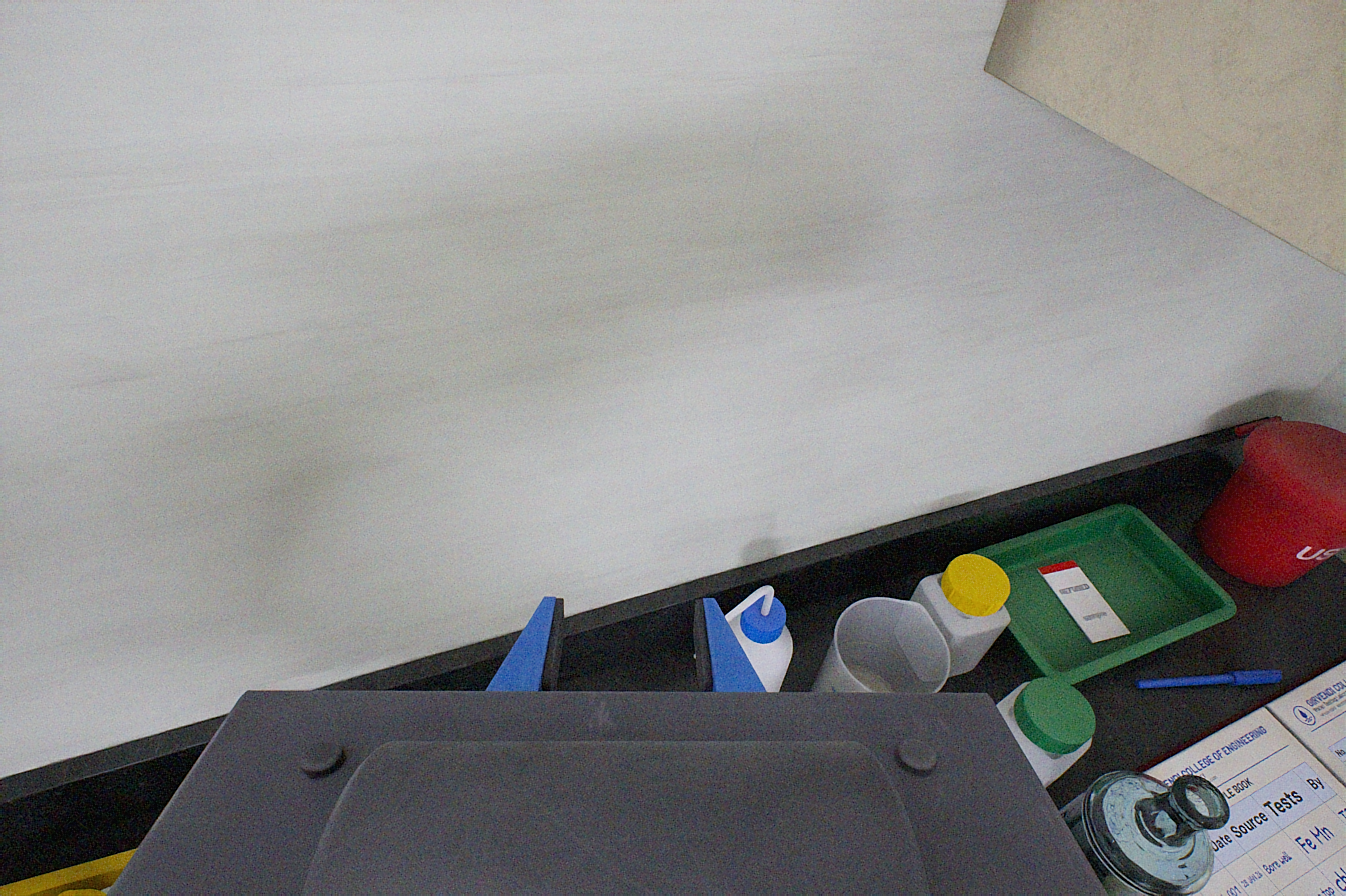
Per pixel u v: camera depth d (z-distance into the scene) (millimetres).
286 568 445
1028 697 529
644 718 120
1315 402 832
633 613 605
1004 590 593
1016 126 404
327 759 108
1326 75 237
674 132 335
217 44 252
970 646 622
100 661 445
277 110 272
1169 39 281
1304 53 241
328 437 387
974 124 393
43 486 348
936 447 621
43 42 236
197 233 293
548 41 289
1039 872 99
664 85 318
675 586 626
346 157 293
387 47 271
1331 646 717
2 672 423
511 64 290
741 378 471
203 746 515
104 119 256
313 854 96
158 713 500
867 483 623
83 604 408
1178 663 694
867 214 411
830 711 123
